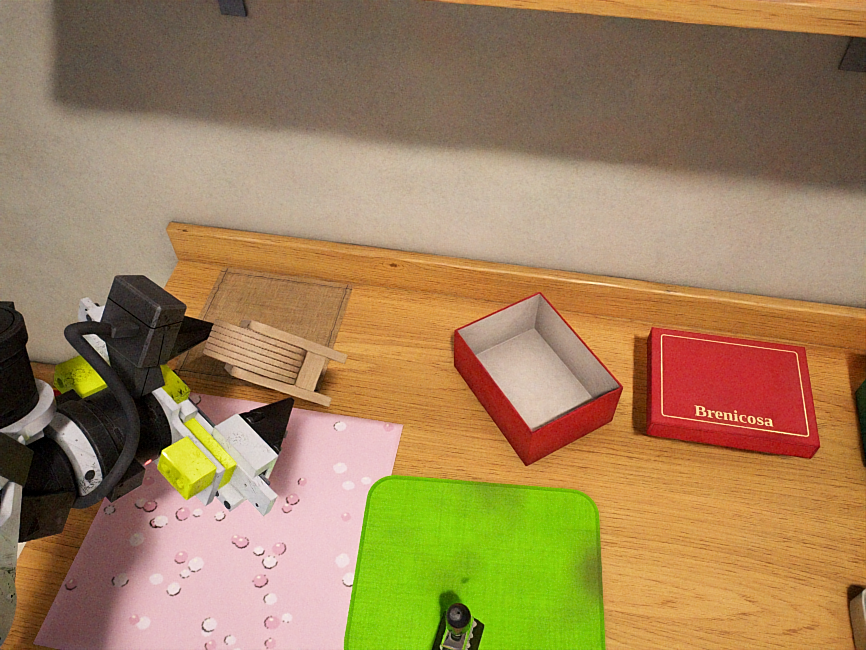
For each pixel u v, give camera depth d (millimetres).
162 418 482
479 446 846
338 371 912
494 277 941
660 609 732
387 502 801
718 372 817
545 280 929
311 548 773
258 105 820
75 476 450
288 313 969
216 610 735
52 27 789
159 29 767
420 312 969
